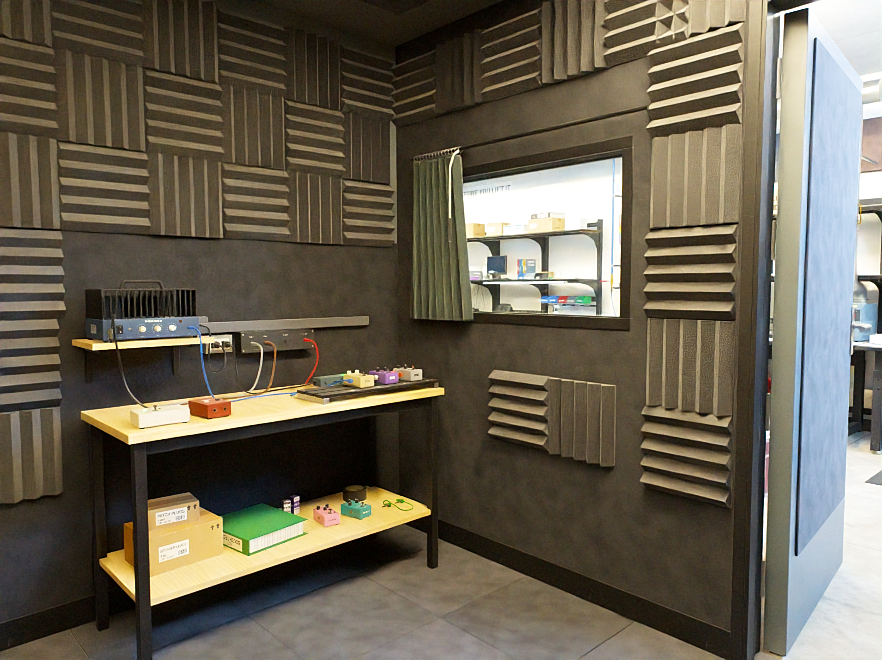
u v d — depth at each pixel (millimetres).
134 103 2329
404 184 3160
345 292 3024
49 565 2246
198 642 2206
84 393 2293
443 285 2913
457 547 2994
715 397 2058
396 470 3289
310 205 2863
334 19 2836
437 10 2745
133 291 2387
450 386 2991
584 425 2440
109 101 2293
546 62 2466
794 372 2043
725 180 1987
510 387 2704
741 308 2003
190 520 2254
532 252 7853
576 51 2381
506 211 8124
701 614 2156
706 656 2118
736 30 1941
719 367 2028
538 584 2624
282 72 2720
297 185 2798
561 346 2519
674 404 2169
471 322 2871
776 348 2073
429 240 2923
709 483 2092
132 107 2331
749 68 1952
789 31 2003
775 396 2083
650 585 2288
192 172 2500
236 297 2660
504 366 2741
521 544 2720
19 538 2181
